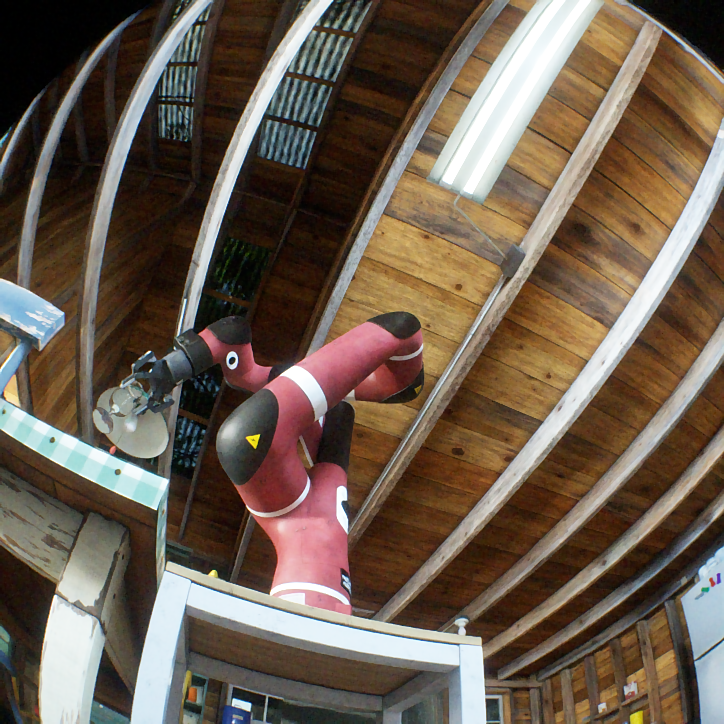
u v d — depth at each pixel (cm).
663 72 105.0
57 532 44.2
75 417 320.8
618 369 213.9
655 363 210.1
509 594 347.1
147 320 409.4
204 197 411.3
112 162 133.8
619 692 343.7
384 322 94.7
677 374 213.2
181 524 418.5
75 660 32.6
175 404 223.5
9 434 38.6
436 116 143.7
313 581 70.0
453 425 238.9
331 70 254.9
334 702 72.7
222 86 270.2
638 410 229.6
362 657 55.3
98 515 47.7
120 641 58.8
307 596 67.6
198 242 161.6
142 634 74.1
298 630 53.1
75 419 321.9
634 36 92.9
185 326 187.6
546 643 408.1
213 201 150.9
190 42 206.1
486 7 101.1
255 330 437.7
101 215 152.3
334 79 265.0
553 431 223.7
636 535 284.2
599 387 202.3
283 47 109.3
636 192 154.9
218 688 342.3
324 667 67.7
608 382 219.1
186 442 432.4
